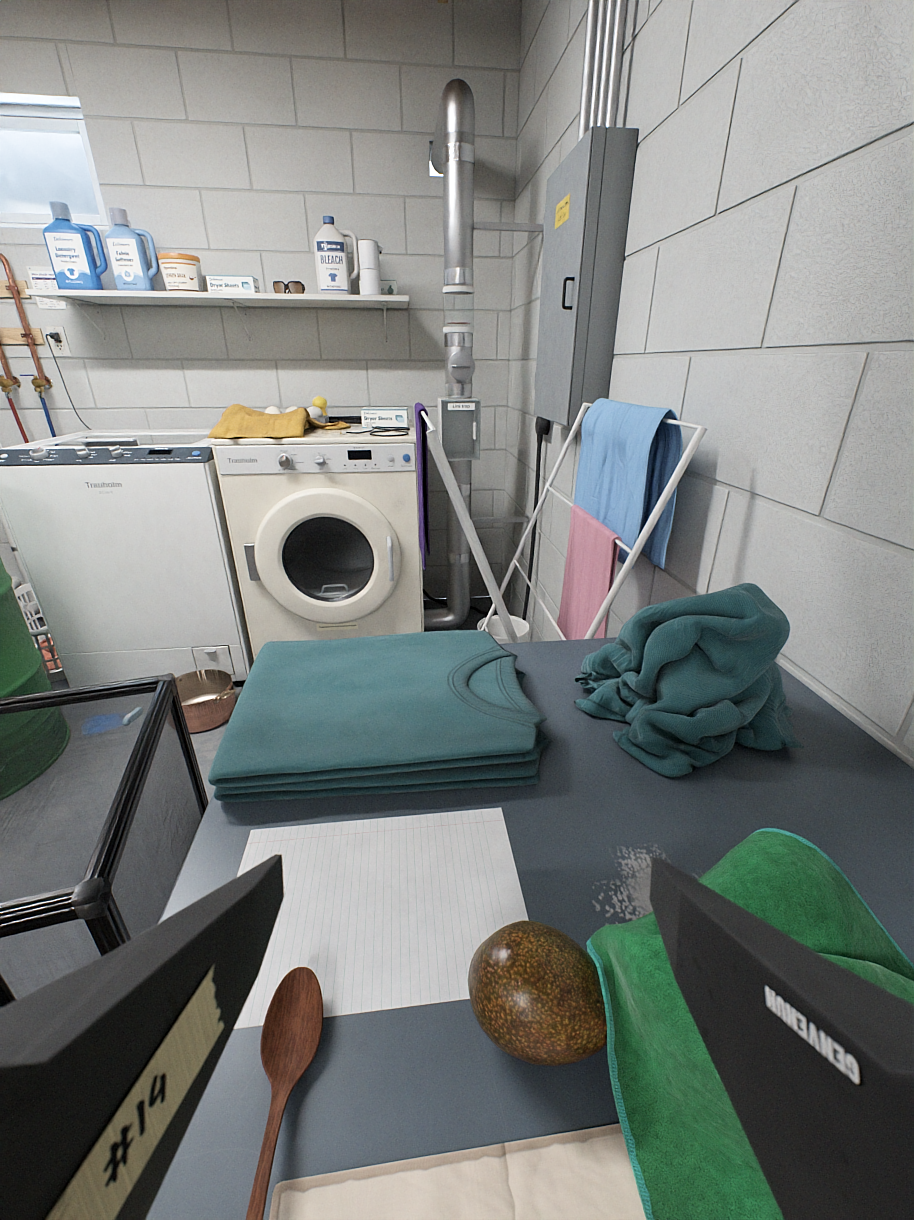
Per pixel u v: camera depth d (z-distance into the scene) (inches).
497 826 19.54
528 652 31.42
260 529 72.81
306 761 20.30
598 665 27.23
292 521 72.48
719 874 13.76
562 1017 11.78
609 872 17.80
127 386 92.51
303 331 92.09
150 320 88.78
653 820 19.84
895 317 22.52
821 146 25.88
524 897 16.95
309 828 19.43
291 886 17.27
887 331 22.91
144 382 92.56
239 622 79.89
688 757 22.03
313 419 79.34
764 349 30.74
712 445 36.02
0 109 78.62
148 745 26.75
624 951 12.53
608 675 27.37
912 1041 2.41
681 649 23.65
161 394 93.66
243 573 76.48
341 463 71.37
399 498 74.49
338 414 98.49
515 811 20.22
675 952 3.94
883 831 19.40
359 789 20.83
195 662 81.89
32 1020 2.52
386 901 16.80
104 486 69.22
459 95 63.09
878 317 23.30
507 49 79.50
